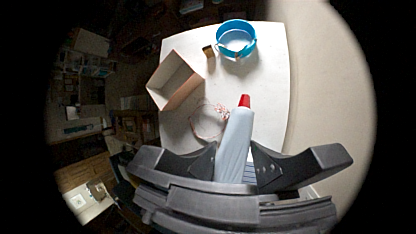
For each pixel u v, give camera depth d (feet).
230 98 1.113
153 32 2.344
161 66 1.000
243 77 1.030
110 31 2.136
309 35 0.464
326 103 0.431
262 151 0.257
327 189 0.302
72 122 4.591
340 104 0.316
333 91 0.363
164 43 1.256
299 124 0.766
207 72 1.141
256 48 0.922
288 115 1.000
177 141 1.434
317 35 0.382
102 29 1.855
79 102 4.468
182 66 1.218
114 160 4.399
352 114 0.237
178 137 1.415
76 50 2.468
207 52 0.972
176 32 2.540
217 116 1.192
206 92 1.185
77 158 7.082
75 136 4.831
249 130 0.382
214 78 1.129
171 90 1.323
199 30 1.070
